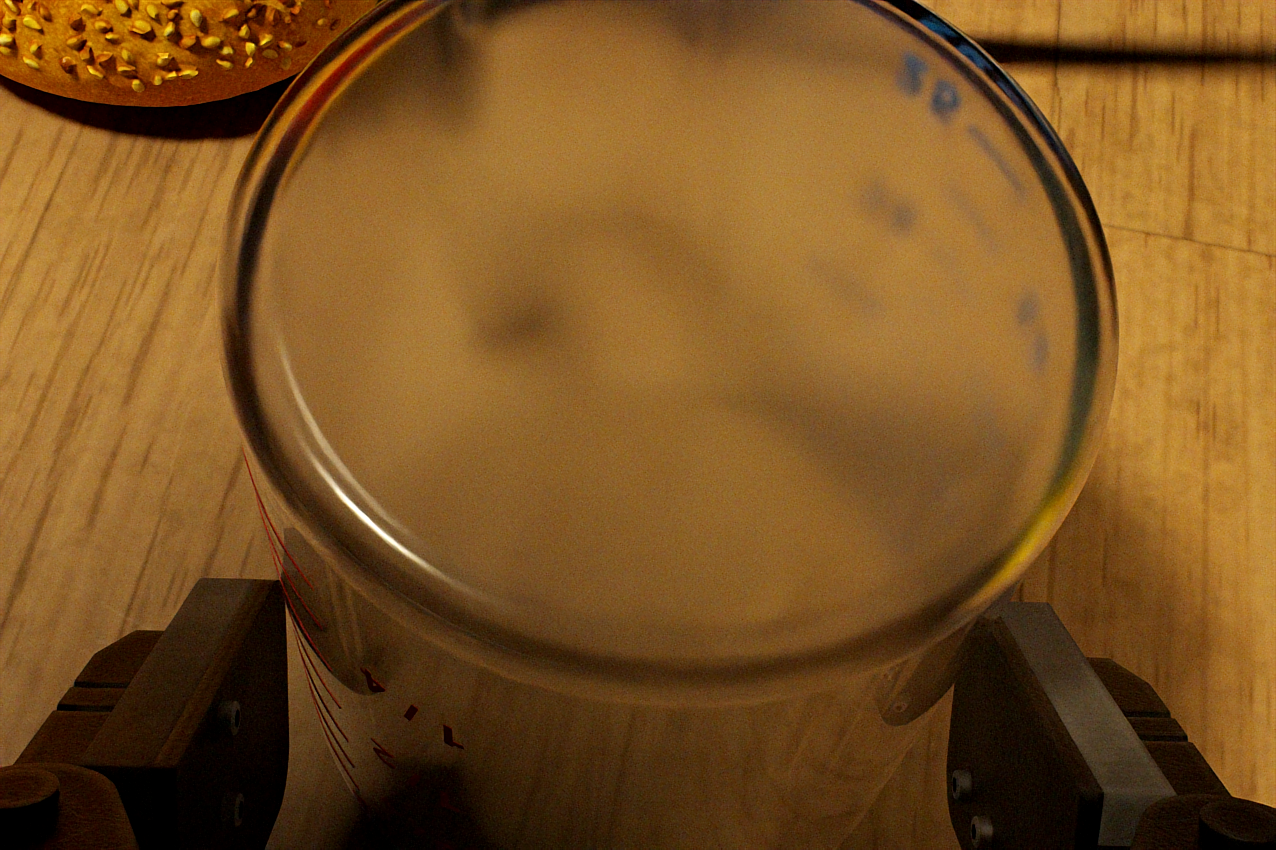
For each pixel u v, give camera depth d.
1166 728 0.127
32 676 0.175
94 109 0.211
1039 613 0.139
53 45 0.195
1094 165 0.217
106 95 0.201
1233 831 0.100
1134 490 0.195
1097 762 0.113
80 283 0.199
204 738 0.116
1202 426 0.199
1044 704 0.122
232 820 0.122
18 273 0.199
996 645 0.133
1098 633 0.186
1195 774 0.120
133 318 0.197
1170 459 0.197
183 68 0.198
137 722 0.114
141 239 0.202
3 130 0.209
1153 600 0.188
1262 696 0.183
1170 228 0.213
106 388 0.192
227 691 0.123
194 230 0.203
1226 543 0.192
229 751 0.124
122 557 0.183
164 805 0.109
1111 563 0.190
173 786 0.108
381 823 0.164
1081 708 0.121
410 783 0.138
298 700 0.176
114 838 0.097
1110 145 0.219
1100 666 0.138
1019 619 0.137
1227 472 0.197
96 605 0.180
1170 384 0.202
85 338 0.195
